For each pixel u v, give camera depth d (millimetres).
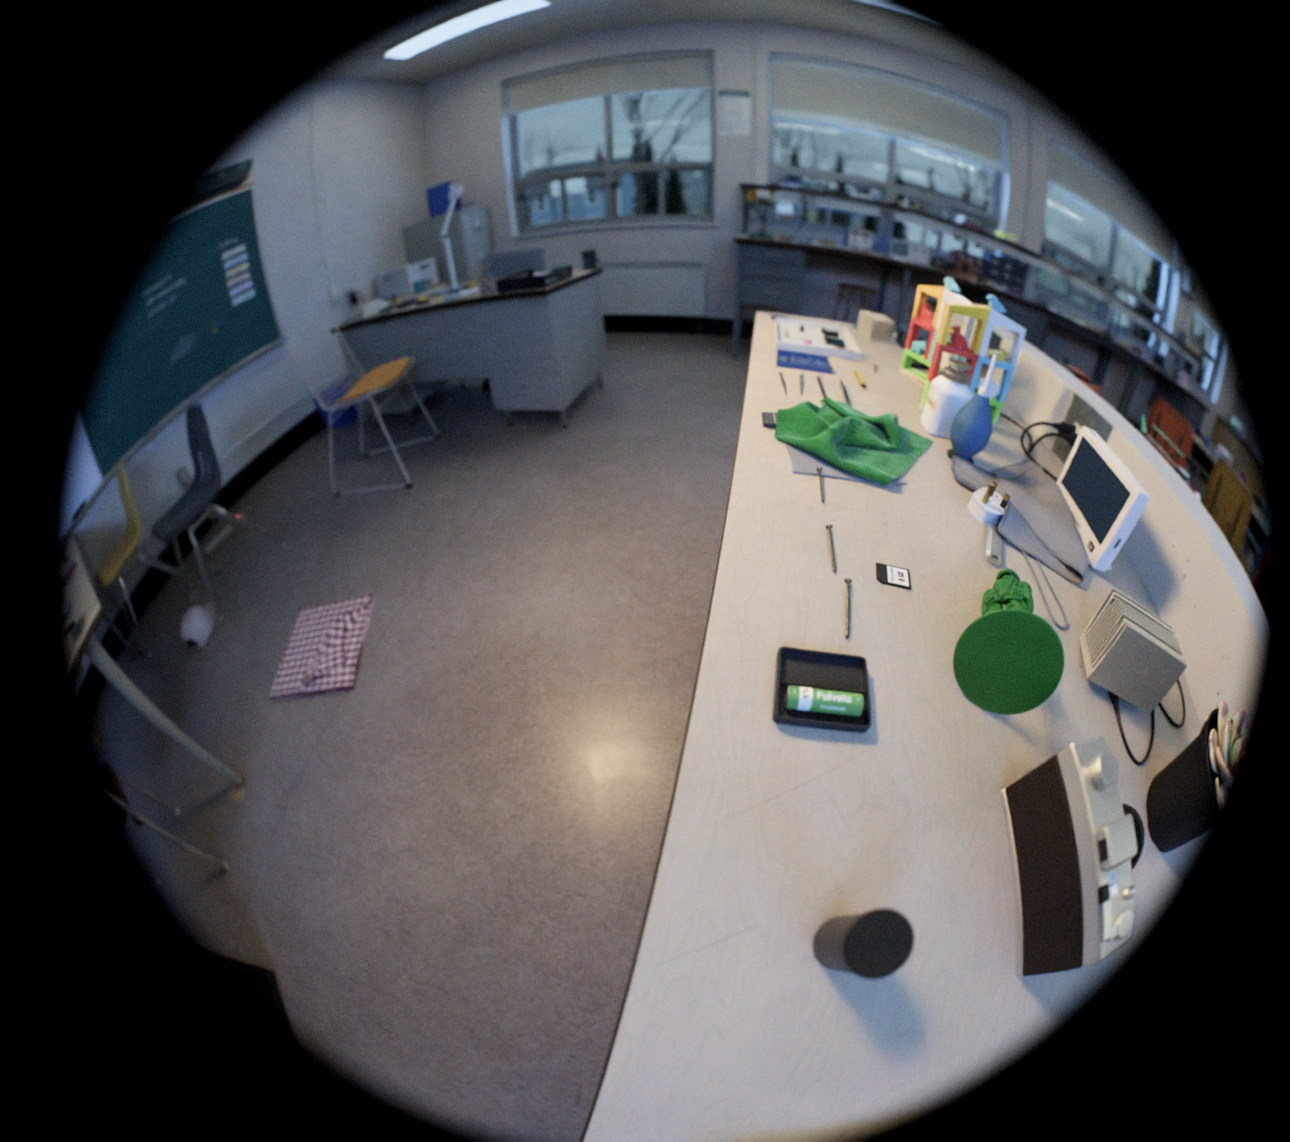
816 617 319
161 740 798
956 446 480
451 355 1956
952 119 1611
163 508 1348
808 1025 128
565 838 834
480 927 670
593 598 1343
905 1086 81
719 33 1511
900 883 179
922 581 342
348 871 707
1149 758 186
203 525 1667
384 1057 360
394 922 642
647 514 1640
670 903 184
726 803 224
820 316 3149
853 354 768
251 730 931
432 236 2692
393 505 1749
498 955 629
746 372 2766
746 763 241
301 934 544
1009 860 173
